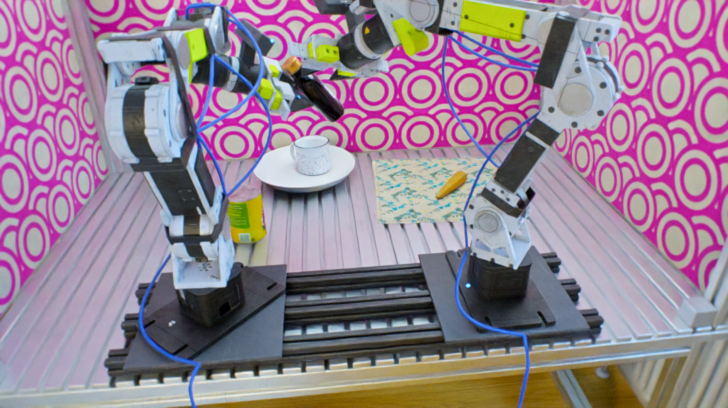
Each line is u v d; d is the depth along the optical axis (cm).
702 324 82.0
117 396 75.9
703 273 89.2
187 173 65.1
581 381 165.6
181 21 74.6
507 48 135.4
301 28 127.4
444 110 142.3
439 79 137.7
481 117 144.4
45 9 108.2
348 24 81.3
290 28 127.2
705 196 87.5
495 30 64.8
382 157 145.4
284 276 90.6
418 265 93.8
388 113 141.0
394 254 103.9
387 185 128.0
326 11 77.9
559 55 61.4
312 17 126.4
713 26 82.8
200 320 77.8
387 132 143.7
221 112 135.9
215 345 76.1
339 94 136.9
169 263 100.6
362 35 77.4
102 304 90.1
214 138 139.2
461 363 80.0
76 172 118.5
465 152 145.1
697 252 90.4
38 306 89.7
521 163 70.8
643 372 136.5
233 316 80.2
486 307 81.1
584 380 165.9
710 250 87.1
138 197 124.8
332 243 106.0
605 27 58.3
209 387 76.9
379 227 111.1
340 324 85.0
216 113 135.9
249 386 77.6
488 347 79.9
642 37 101.9
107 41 54.2
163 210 71.6
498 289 81.9
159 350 74.0
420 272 92.2
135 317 82.7
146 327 79.1
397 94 138.6
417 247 104.2
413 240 106.5
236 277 78.9
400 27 73.5
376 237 107.7
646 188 104.2
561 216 114.0
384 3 73.3
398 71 135.5
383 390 164.2
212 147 140.5
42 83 105.6
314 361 77.9
